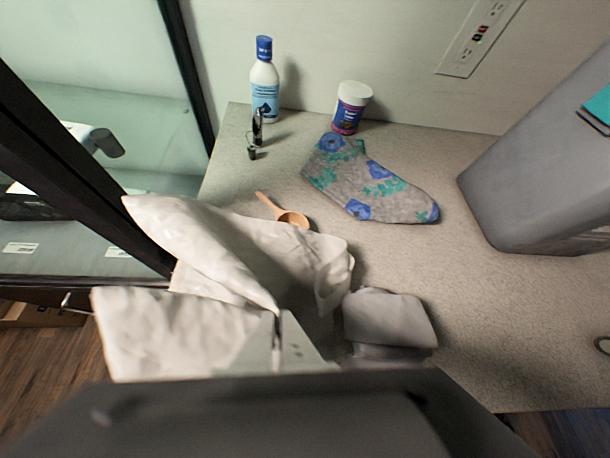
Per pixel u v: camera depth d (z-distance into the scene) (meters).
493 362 0.284
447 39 0.421
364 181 0.400
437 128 0.585
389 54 0.442
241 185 0.386
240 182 0.390
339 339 0.274
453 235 0.391
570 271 0.384
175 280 0.285
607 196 0.255
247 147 0.403
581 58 0.450
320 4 0.377
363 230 0.370
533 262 0.383
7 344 0.903
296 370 0.088
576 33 0.414
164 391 0.065
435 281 0.337
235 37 0.416
